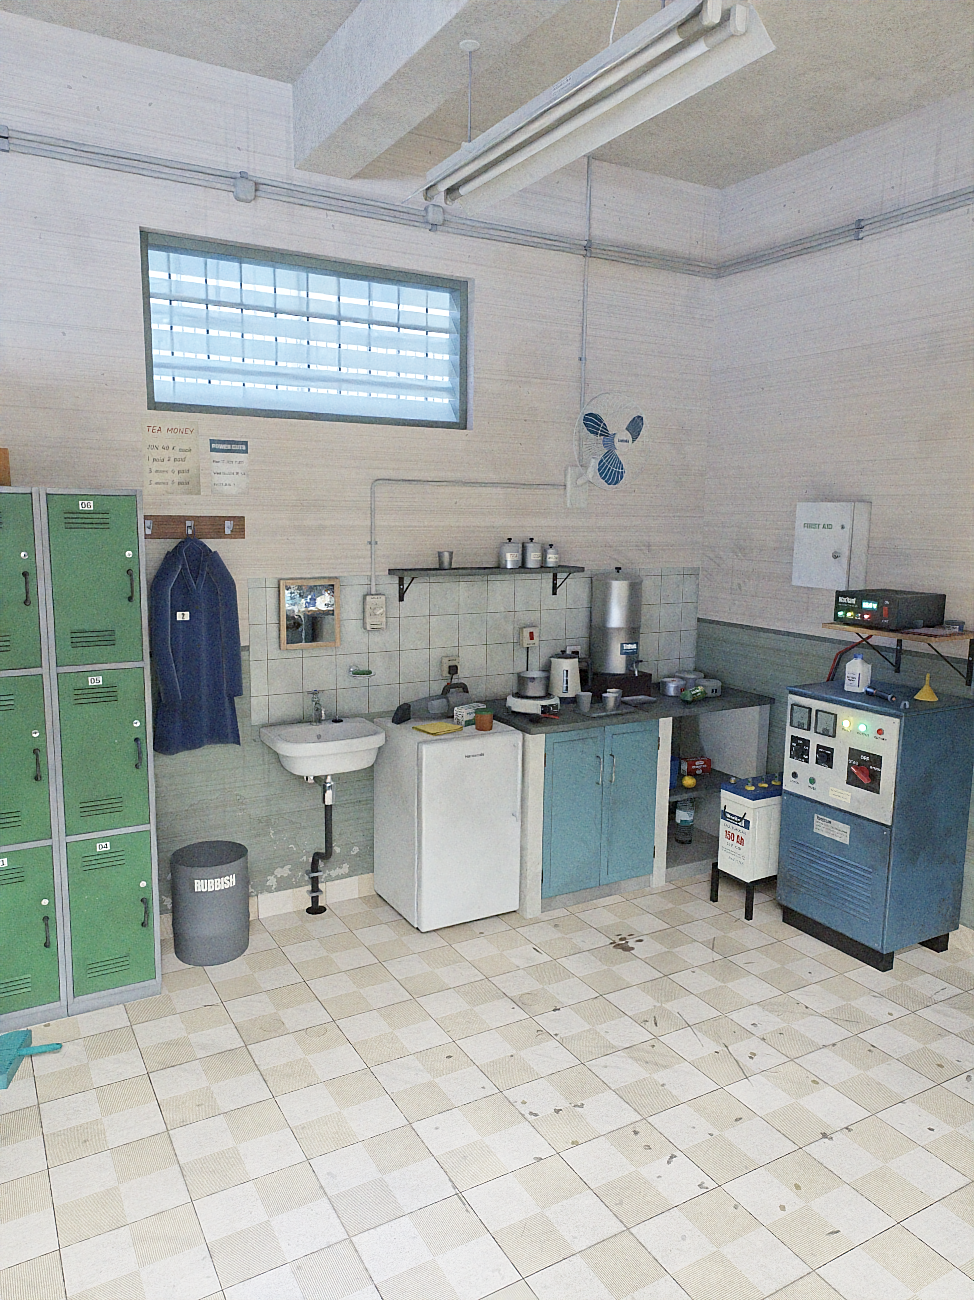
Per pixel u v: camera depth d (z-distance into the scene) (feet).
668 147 13.595
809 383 14.018
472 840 12.551
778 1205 7.824
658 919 13.173
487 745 12.461
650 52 6.342
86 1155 8.310
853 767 11.649
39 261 10.644
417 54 8.866
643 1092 9.281
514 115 7.900
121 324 11.151
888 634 11.749
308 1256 7.227
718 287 15.514
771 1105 9.119
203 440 11.799
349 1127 8.703
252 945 12.238
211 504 11.957
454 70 9.175
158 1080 9.379
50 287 10.733
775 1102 9.166
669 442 15.544
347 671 13.190
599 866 13.649
